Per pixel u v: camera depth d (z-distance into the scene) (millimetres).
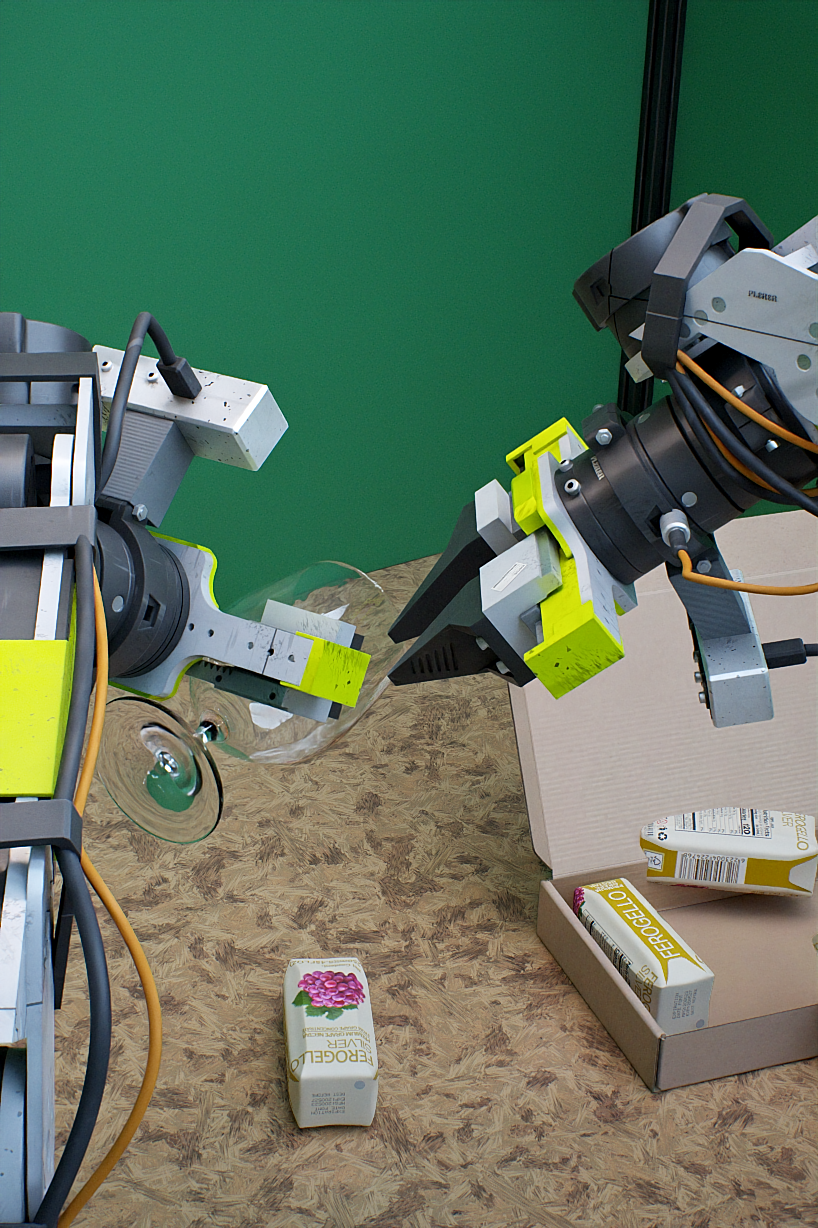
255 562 1747
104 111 1531
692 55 1749
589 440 977
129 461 942
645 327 948
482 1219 1192
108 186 1554
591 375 1860
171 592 943
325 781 1548
